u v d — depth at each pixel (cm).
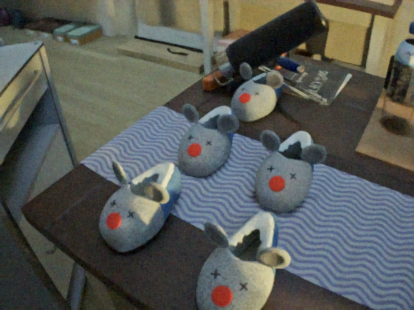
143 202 44.1
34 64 89.6
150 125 67.4
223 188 53.1
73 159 128.1
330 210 48.3
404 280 37.8
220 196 51.8
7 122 69.7
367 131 62.6
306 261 41.8
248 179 54.4
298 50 234.7
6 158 93.2
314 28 62.5
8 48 89.7
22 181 85.2
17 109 79.4
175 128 66.5
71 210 50.6
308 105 71.4
